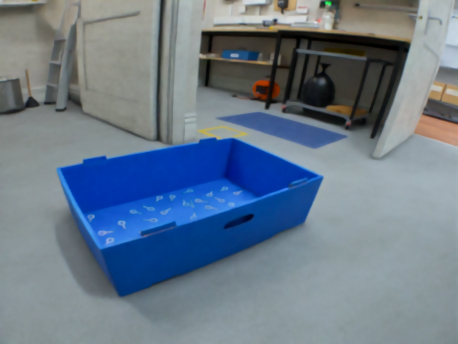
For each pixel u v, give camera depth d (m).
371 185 1.151
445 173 1.354
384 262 0.695
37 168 1.090
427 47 1.194
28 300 0.494
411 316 0.508
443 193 1.118
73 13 1.849
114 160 0.791
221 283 0.616
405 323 0.490
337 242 0.780
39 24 1.879
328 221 0.882
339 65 2.292
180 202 0.934
